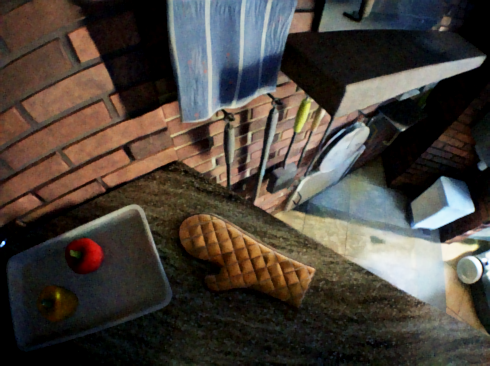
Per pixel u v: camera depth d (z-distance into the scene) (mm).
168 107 398
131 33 254
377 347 333
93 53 246
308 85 367
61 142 322
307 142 732
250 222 463
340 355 330
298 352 336
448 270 1226
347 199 1502
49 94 252
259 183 790
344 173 1421
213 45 270
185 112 349
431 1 415
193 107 343
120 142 399
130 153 445
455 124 914
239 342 345
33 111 253
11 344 282
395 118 847
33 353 285
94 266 350
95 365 299
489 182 965
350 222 1415
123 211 421
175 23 219
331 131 846
